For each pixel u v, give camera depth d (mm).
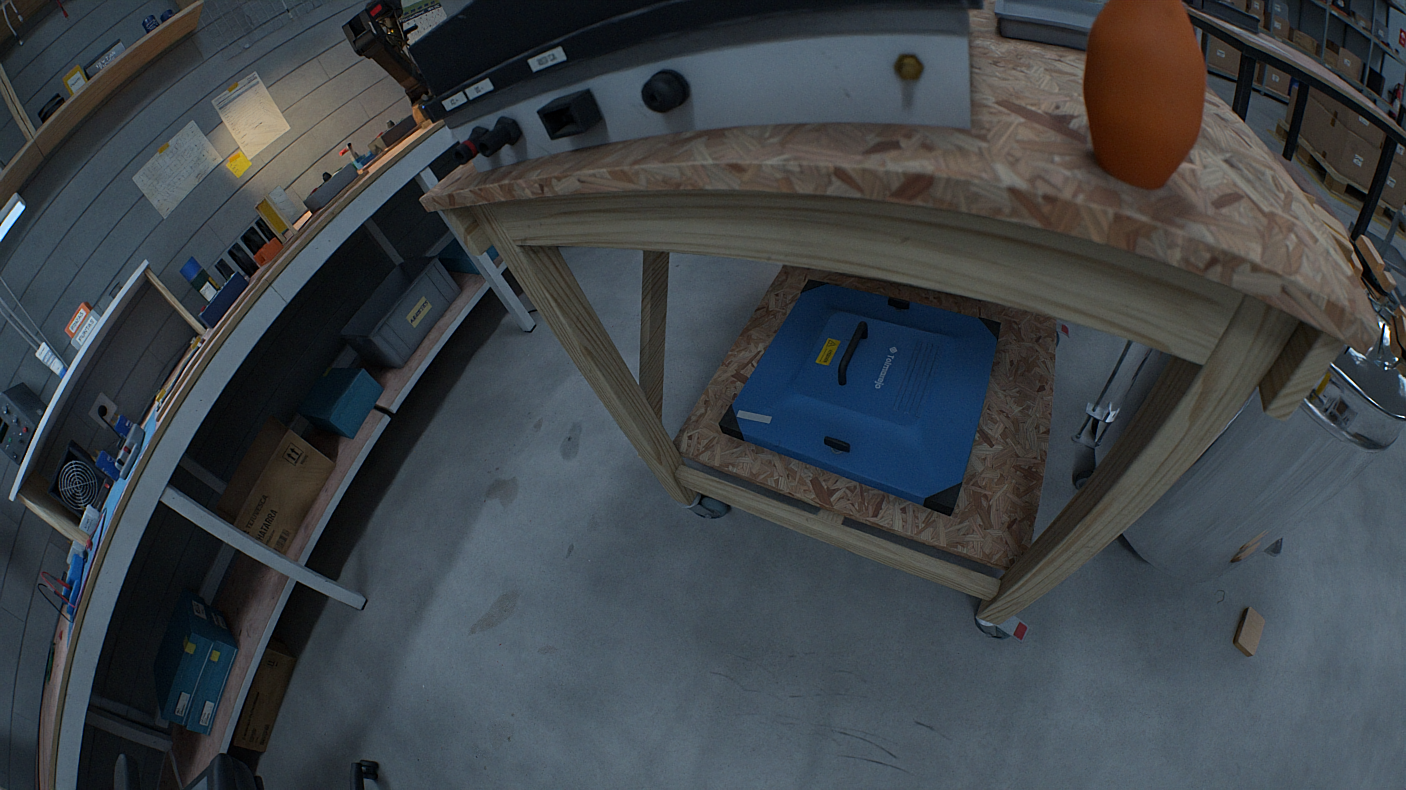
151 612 853
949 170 155
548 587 999
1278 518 255
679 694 779
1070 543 329
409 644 1006
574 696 828
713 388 873
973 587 544
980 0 114
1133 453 226
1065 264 171
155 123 668
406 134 1205
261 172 1106
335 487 1136
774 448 744
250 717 865
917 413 653
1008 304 210
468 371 1613
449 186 375
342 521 1377
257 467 1145
